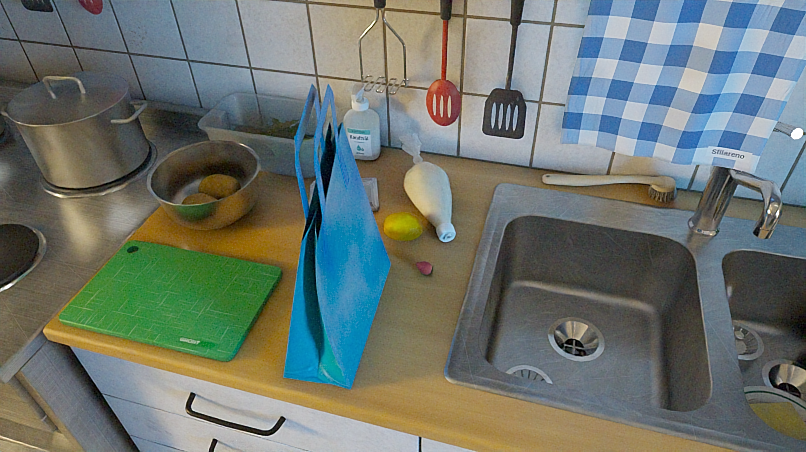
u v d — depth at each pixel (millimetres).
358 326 824
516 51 1022
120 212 1110
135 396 993
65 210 1119
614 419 743
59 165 1109
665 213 1051
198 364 825
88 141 1091
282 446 955
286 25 1118
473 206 1082
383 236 1024
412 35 1058
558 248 1088
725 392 770
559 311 1103
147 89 1328
